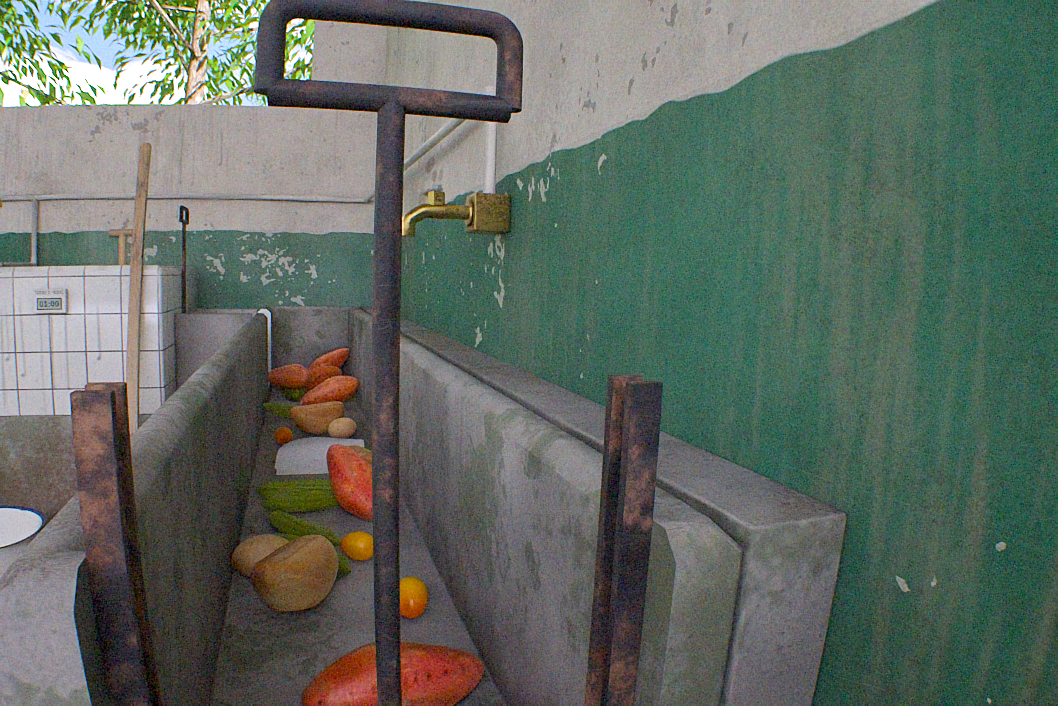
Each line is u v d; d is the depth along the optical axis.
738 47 0.481
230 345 1.183
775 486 0.440
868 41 0.356
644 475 0.368
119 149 2.348
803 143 0.421
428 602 0.875
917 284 0.338
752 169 0.476
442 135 1.339
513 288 1.032
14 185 2.238
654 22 0.600
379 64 2.601
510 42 0.320
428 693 0.596
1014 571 0.275
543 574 0.547
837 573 0.397
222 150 2.471
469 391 0.815
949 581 0.313
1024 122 0.264
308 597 0.794
